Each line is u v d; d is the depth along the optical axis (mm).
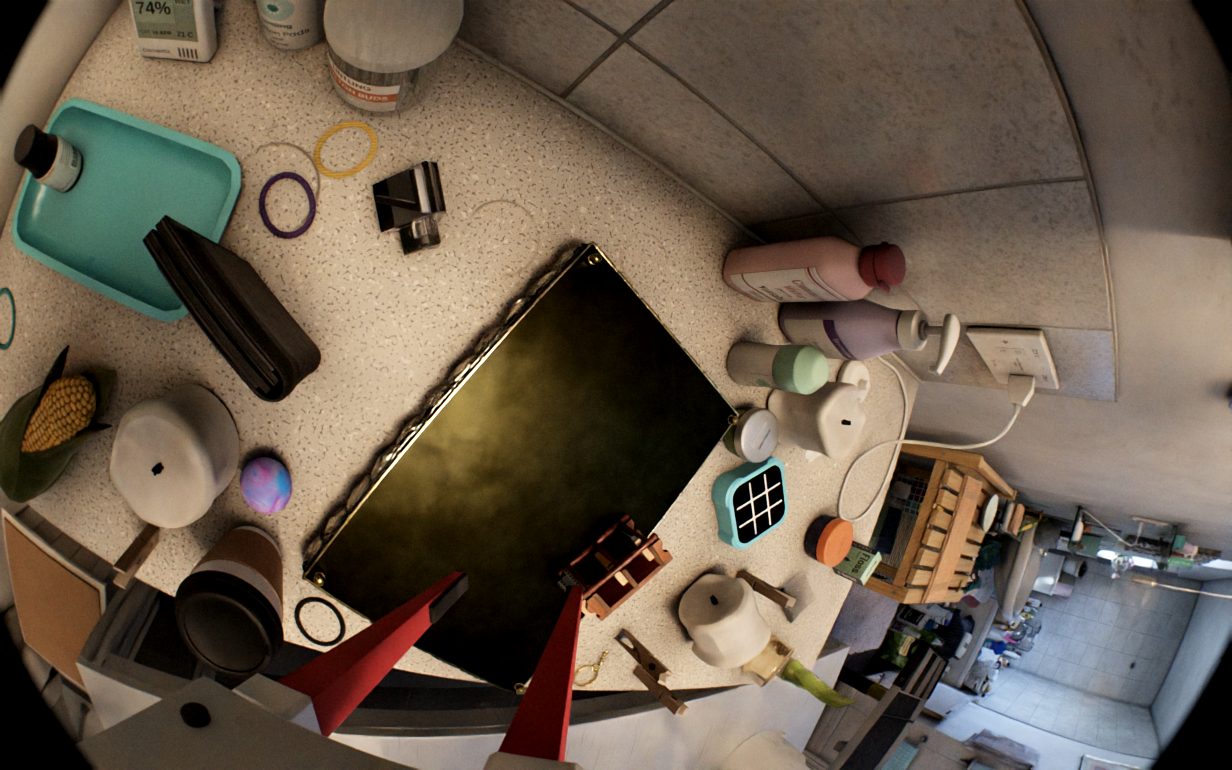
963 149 220
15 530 274
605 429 348
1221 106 60
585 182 359
